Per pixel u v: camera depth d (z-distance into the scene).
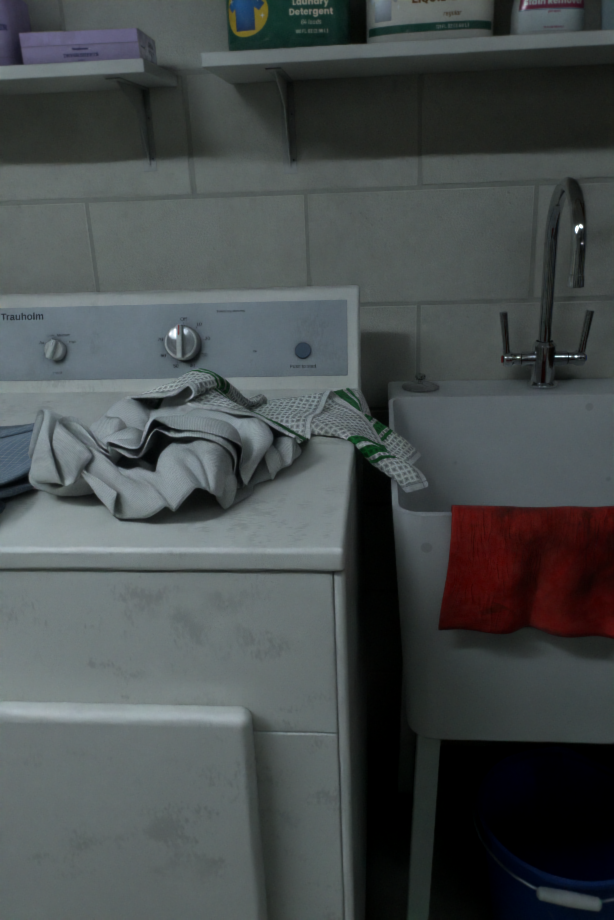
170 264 1.435
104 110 1.353
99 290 1.465
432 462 1.389
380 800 1.614
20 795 0.817
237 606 0.750
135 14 1.297
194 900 0.848
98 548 0.740
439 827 1.542
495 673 0.968
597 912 1.147
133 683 0.792
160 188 1.390
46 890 0.862
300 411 1.069
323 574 0.730
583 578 0.887
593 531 0.863
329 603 0.740
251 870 0.826
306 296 1.258
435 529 0.895
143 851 0.830
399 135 1.327
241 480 0.861
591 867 1.374
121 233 1.423
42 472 0.800
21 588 0.764
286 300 1.261
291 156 1.349
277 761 0.811
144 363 1.284
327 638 0.754
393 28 1.127
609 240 1.356
